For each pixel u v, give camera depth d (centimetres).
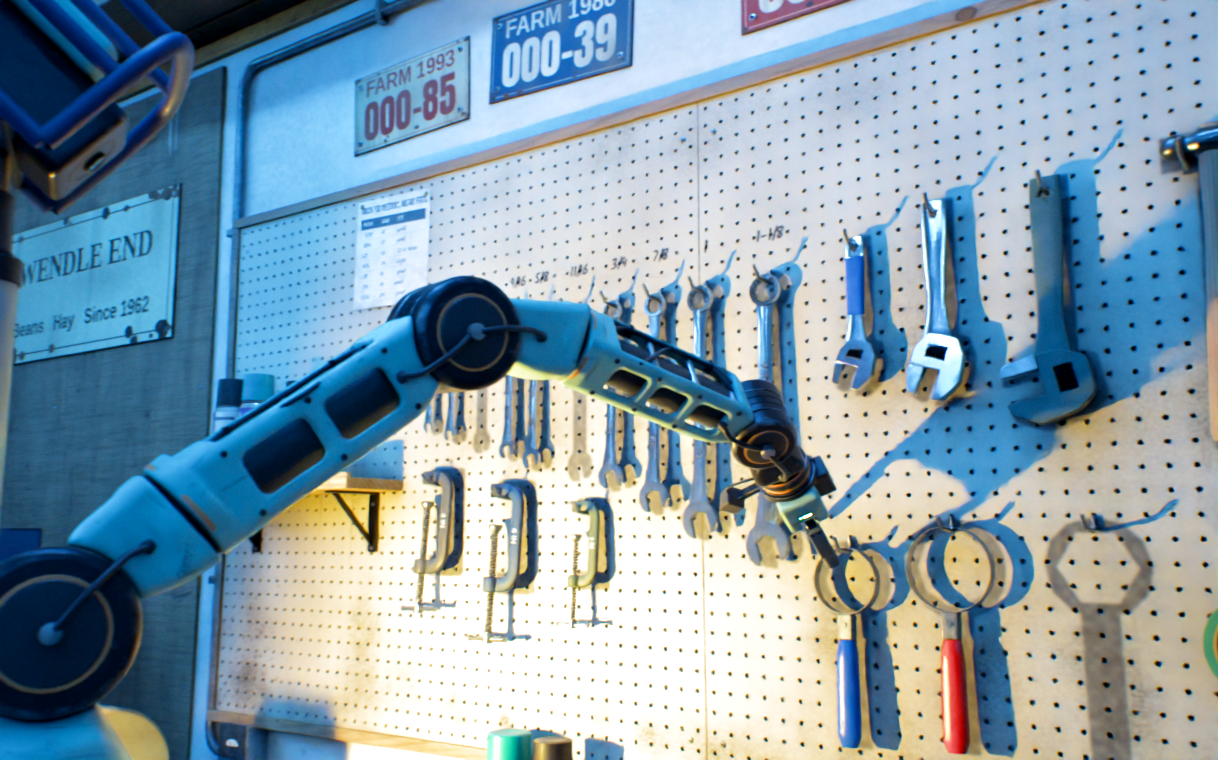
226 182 233.6
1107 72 125.9
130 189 254.7
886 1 146.0
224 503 88.3
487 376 99.5
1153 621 116.7
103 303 255.2
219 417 206.3
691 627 149.9
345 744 192.0
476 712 171.5
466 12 194.8
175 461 87.9
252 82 231.9
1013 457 127.0
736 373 150.1
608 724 156.4
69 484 255.9
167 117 114.5
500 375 100.2
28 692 79.3
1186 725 114.0
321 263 207.6
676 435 154.9
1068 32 129.0
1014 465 126.8
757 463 119.8
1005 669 125.0
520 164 179.3
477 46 192.1
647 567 155.3
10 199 99.2
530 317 103.4
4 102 91.0
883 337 138.0
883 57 142.6
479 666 172.3
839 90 148.6
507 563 171.2
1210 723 112.8
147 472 88.7
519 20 186.1
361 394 95.5
